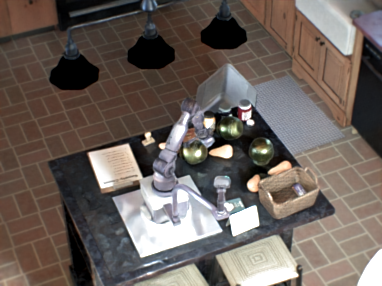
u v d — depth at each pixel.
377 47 5.128
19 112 6.062
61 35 6.806
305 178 4.070
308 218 3.989
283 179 4.086
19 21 6.567
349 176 5.534
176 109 6.076
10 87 6.287
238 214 3.882
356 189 5.441
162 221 3.880
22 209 5.324
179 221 3.725
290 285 4.830
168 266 3.769
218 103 4.864
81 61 3.517
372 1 5.913
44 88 6.275
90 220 3.985
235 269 4.122
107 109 6.081
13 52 6.630
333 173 5.557
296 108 6.067
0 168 5.614
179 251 3.835
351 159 5.659
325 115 6.004
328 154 5.699
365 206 5.325
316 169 5.587
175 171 4.238
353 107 5.652
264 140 4.225
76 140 5.825
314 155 5.692
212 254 3.847
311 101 6.127
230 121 4.334
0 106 6.115
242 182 4.175
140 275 3.730
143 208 3.965
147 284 4.052
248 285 4.056
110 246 3.860
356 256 5.011
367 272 2.268
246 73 6.400
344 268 4.942
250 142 4.402
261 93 6.202
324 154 5.699
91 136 5.856
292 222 3.967
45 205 5.350
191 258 3.803
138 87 6.277
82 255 4.363
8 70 6.449
